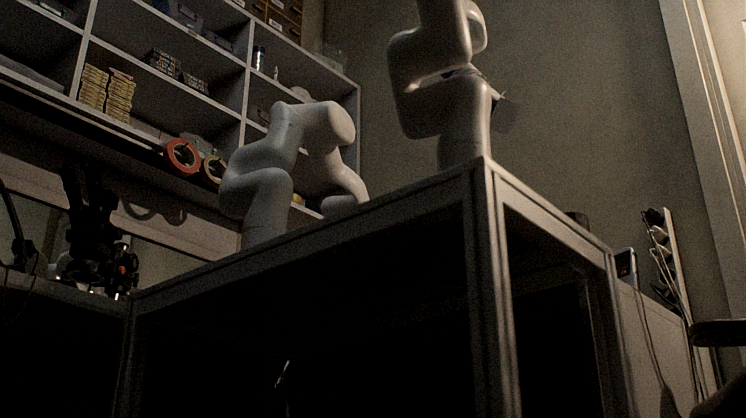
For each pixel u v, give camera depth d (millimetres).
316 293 1417
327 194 2882
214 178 2196
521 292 1317
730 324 1410
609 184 2071
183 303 1354
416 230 1166
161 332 1646
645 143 2038
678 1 2105
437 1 1309
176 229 2369
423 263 1285
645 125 2057
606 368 1164
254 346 1637
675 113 2007
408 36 1334
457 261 1278
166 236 2310
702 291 1794
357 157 2842
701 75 1977
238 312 1515
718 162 1863
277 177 1597
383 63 2961
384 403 2027
